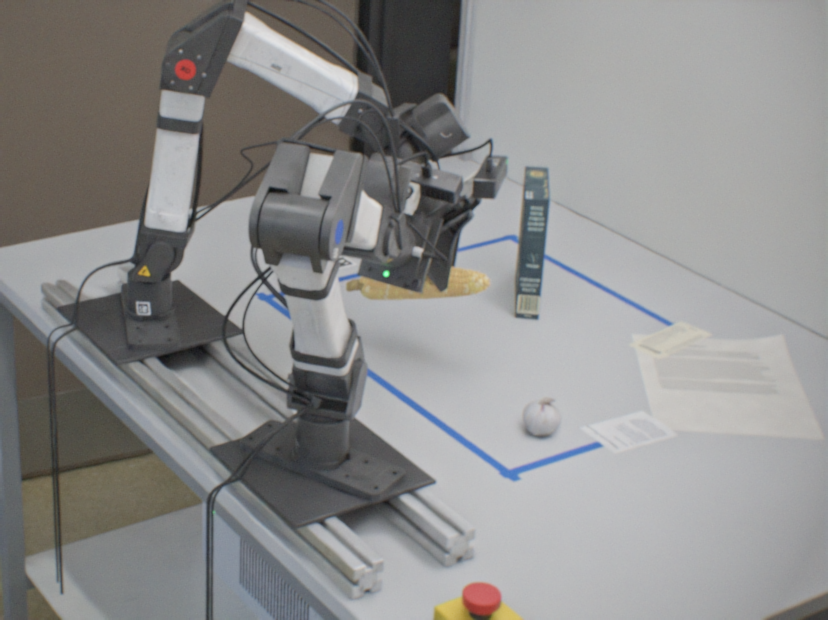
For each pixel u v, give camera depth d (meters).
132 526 2.931
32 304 2.408
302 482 1.875
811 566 1.817
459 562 1.813
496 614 1.636
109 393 2.199
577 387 2.197
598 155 2.699
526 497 1.940
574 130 2.740
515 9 2.812
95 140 3.255
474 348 2.299
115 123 3.259
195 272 2.524
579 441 2.064
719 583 1.784
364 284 2.219
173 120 2.117
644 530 1.879
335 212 1.646
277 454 1.912
